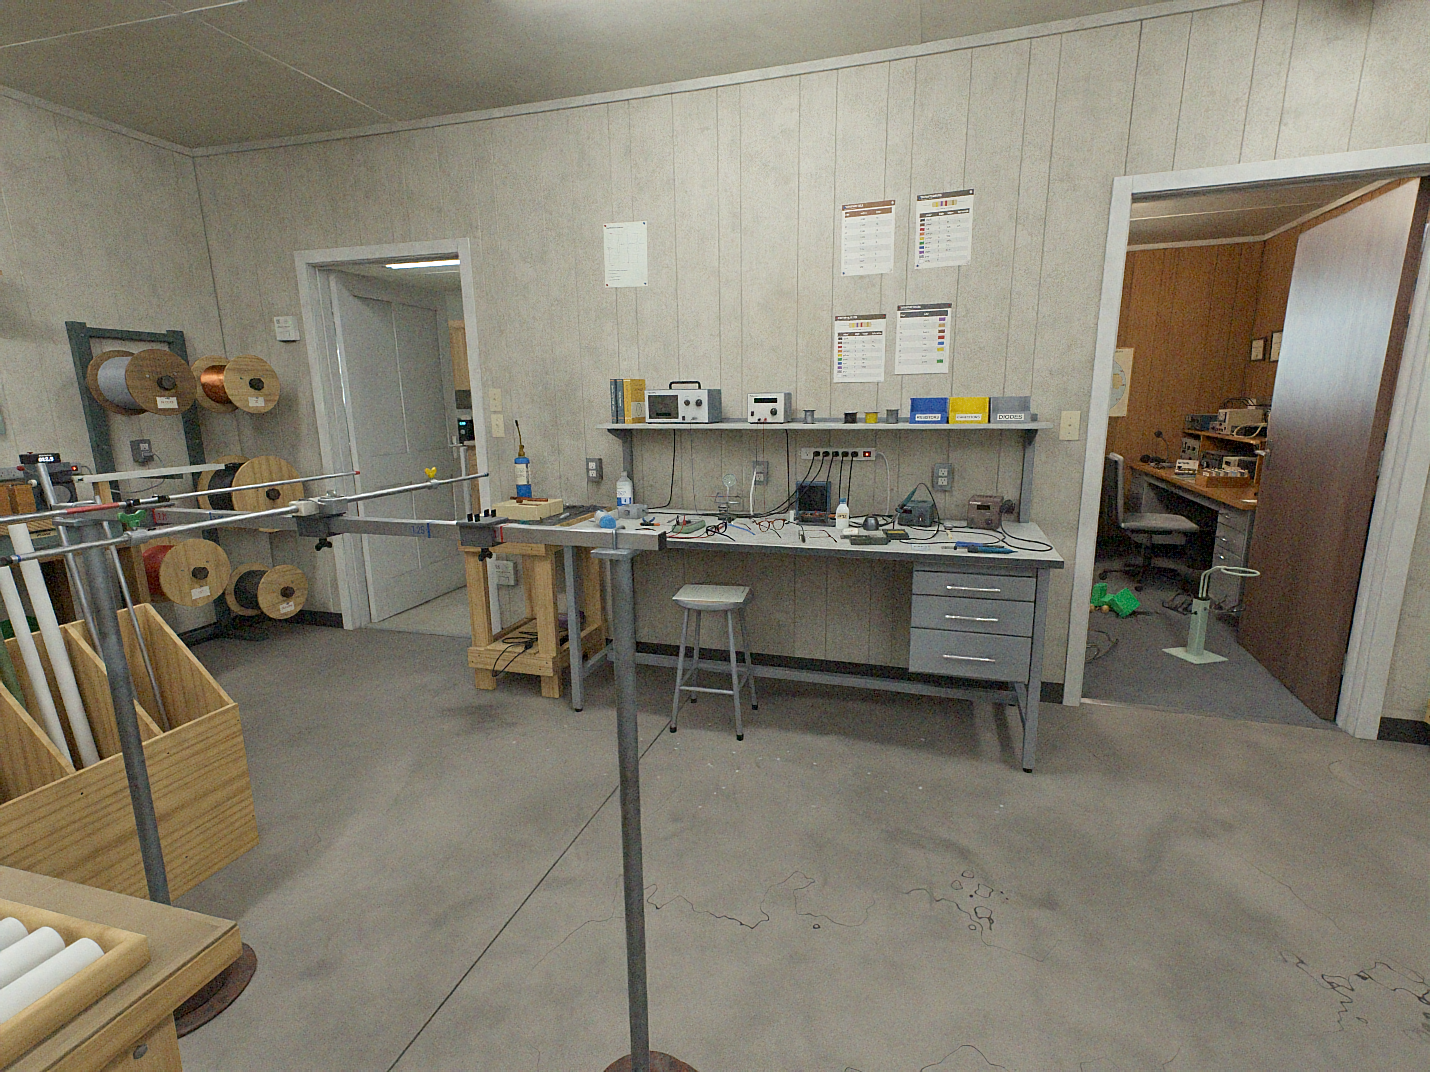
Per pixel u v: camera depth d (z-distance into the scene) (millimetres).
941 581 2430
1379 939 1759
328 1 2393
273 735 2860
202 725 1980
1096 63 2569
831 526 2883
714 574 3405
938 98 2734
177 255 3750
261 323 3901
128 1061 623
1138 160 2588
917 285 2884
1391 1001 1587
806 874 1987
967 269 2819
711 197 3056
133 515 957
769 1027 1517
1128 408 5817
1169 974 1650
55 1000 560
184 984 624
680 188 3088
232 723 2064
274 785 2492
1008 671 2425
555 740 2774
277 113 3316
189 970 627
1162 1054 1457
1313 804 2312
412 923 1830
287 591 3847
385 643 3902
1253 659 3528
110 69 2898
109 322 3466
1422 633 2626
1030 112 2656
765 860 2047
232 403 3693
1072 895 1900
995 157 2716
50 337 3249
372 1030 1529
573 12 2457
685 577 3454
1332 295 2995
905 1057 1448
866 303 2956
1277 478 3386
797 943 1742
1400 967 1677
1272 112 2455
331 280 3859
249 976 1665
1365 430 2688
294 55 2763
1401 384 2553
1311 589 3011
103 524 2004
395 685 3331
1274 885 1941
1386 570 2609
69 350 3318
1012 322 2810
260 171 3705
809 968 1667
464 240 3428
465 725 2913
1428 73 2328
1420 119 2354
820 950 1720
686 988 1616
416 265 5544
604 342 3334
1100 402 2764
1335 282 2979
